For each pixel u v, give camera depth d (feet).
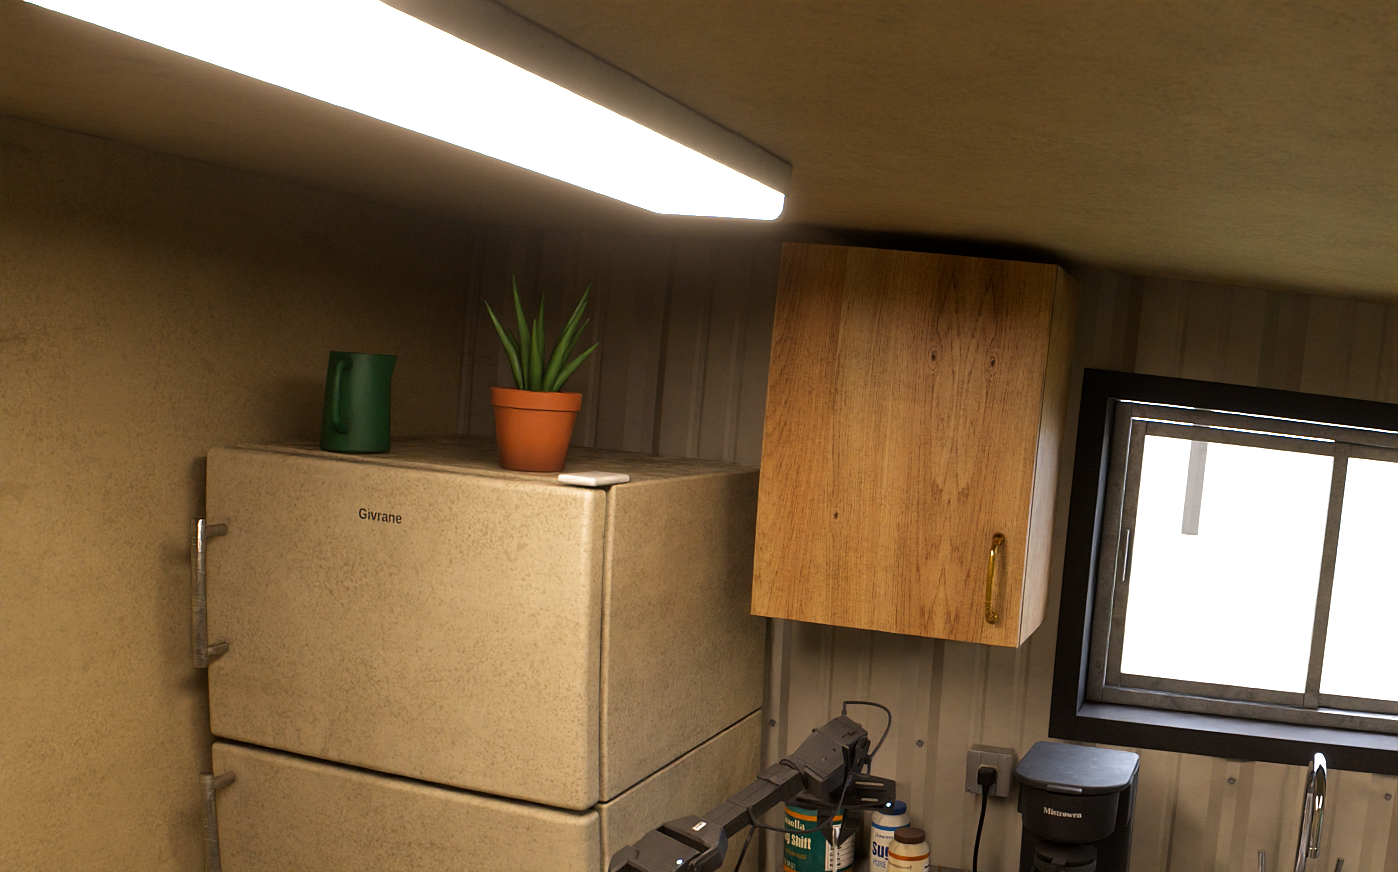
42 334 3.907
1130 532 7.705
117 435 4.358
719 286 7.049
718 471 6.266
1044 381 6.212
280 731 4.910
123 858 4.530
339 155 4.398
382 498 4.792
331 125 3.759
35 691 4.030
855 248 6.047
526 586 4.852
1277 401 7.188
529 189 5.283
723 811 4.451
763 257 7.034
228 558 4.807
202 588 4.648
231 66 2.092
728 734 6.657
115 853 4.483
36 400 3.919
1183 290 7.121
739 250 7.025
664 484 5.523
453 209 6.145
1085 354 7.143
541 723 4.924
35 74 2.951
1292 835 7.509
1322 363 7.173
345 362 4.897
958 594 6.268
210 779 4.758
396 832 4.976
